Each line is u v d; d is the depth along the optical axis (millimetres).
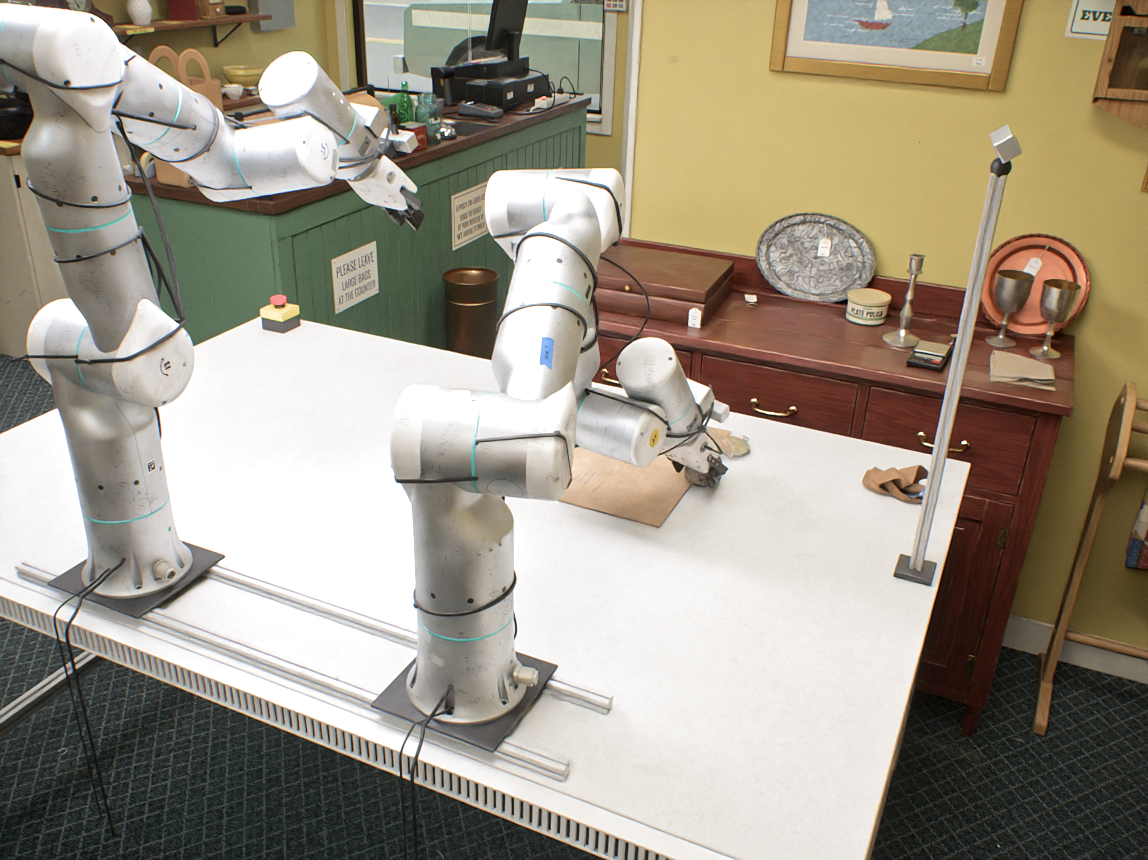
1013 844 2209
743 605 1602
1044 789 2352
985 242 1442
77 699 2533
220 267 3319
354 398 2242
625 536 1771
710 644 1514
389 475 1941
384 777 2332
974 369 2216
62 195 1232
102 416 1437
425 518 1209
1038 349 2304
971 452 2205
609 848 1213
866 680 1451
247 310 3345
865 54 2373
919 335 2391
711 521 1823
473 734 1298
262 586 1580
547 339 1225
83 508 1501
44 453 1982
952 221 2447
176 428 2091
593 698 1373
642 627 1546
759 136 2555
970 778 2377
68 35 1150
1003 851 2191
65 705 2513
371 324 3765
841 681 1447
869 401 2255
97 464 1451
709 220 2695
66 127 1201
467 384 2324
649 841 1192
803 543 1766
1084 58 2206
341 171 1650
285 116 1511
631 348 1640
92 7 4421
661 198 2726
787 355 2264
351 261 3564
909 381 2173
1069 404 2065
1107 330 2401
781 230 2609
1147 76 2137
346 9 6011
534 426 1151
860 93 2419
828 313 2509
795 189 2570
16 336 4355
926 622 1575
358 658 1464
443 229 4094
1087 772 2403
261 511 1813
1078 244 2354
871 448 2093
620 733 1344
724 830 1205
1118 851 2199
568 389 1217
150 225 3373
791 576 1676
